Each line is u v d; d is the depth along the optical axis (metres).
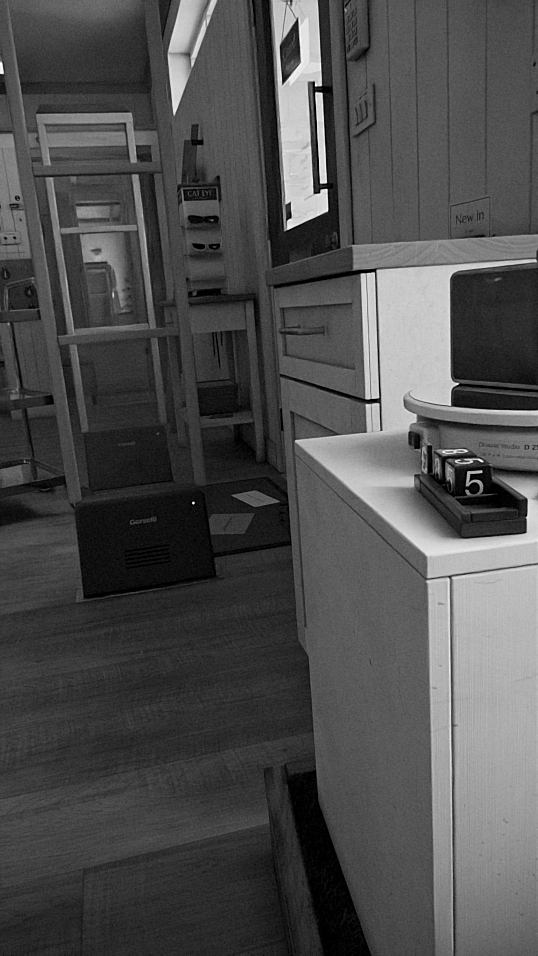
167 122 1.674
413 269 0.818
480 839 0.430
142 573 1.888
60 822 1.043
